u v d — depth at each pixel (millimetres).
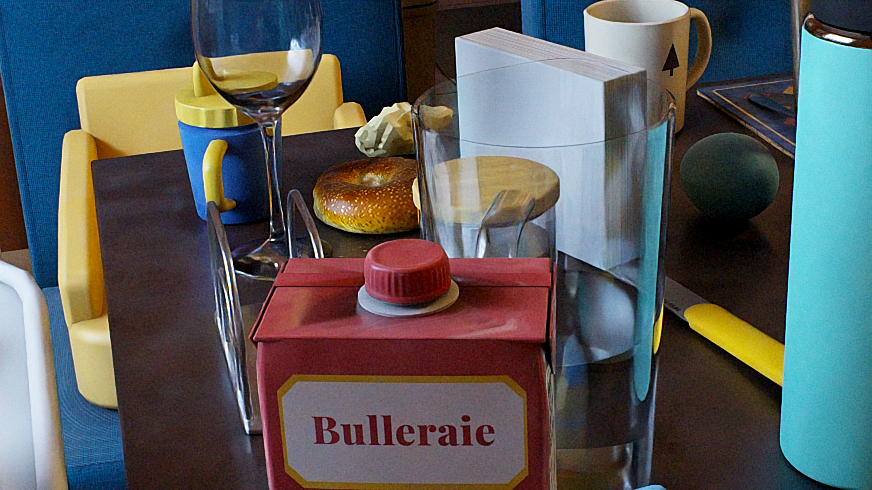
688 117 1188
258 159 1006
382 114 1117
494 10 4402
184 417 783
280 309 459
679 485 702
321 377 445
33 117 1581
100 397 1324
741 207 957
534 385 440
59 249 1335
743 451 727
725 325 822
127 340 869
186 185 1100
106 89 1485
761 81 1248
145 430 773
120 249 995
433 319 448
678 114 1141
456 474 454
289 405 451
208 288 931
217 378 821
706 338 838
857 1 603
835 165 632
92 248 1336
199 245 995
